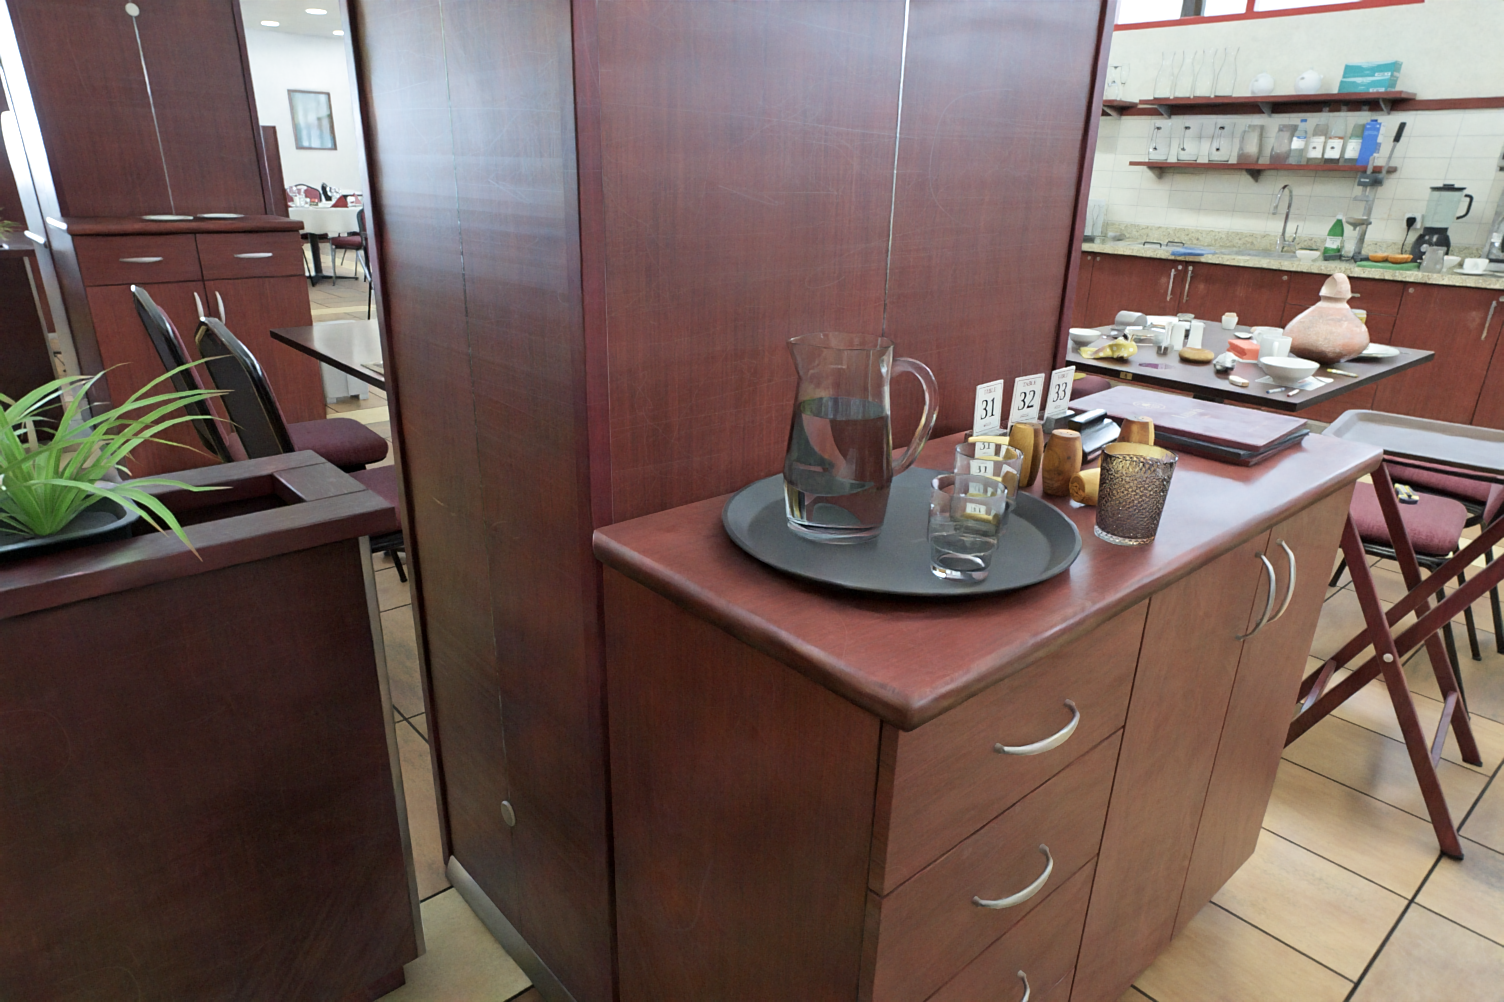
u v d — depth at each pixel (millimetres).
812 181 1182
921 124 1283
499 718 1471
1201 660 1263
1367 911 1788
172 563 1090
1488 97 4530
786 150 1139
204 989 1305
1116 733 1134
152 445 3654
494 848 1627
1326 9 5008
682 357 1127
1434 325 4351
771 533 1067
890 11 1185
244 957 1330
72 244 3338
